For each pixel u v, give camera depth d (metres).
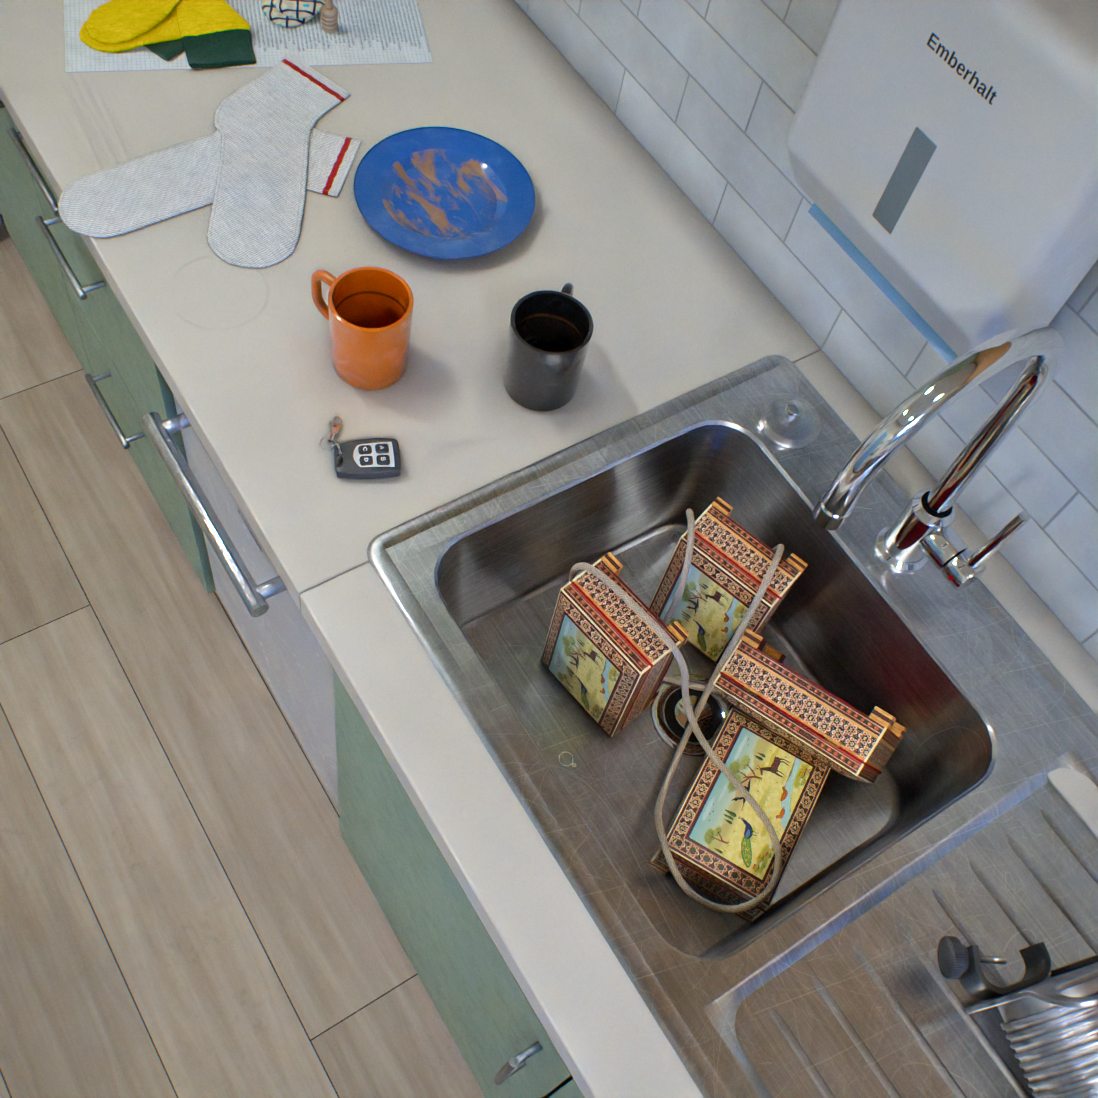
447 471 1.123
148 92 1.323
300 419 1.130
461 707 1.004
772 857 1.079
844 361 1.240
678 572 1.168
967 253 0.898
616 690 1.103
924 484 1.191
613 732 1.181
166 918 1.755
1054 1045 0.850
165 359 1.144
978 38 0.812
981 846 1.009
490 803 0.966
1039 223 0.832
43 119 1.282
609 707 1.139
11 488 2.078
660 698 1.221
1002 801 1.026
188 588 2.027
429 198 1.292
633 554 1.305
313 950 1.760
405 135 1.320
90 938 1.727
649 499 1.257
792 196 1.203
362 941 1.776
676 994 0.908
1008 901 0.987
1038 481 1.080
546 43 1.458
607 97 1.407
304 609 1.047
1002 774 1.038
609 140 1.385
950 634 1.104
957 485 1.028
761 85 1.174
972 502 1.164
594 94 1.422
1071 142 0.784
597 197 1.335
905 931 0.960
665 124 1.332
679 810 1.106
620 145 1.383
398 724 0.990
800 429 1.193
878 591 1.121
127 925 1.743
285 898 1.792
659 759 1.188
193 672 1.953
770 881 1.065
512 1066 1.126
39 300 2.291
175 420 1.357
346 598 1.042
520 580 1.228
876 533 1.150
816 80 0.956
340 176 1.294
